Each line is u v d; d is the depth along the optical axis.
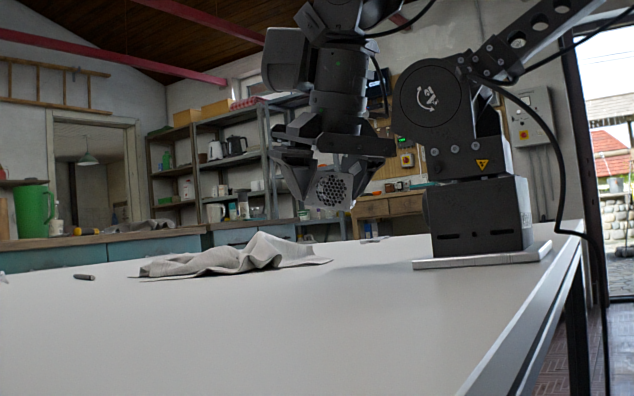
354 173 0.597
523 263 0.421
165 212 5.569
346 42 0.535
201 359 0.210
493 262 0.433
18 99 4.151
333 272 0.539
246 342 0.236
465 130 0.460
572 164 3.488
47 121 4.455
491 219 0.449
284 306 0.337
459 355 0.176
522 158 3.684
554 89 3.545
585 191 3.585
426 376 0.157
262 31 4.675
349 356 0.193
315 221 4.197
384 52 4.284
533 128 3.493
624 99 8.148
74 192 9.450
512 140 3.578
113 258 1.755
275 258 0.669
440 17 4.008
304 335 0.240
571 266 0.746
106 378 0.188
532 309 0.268
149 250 1.895
